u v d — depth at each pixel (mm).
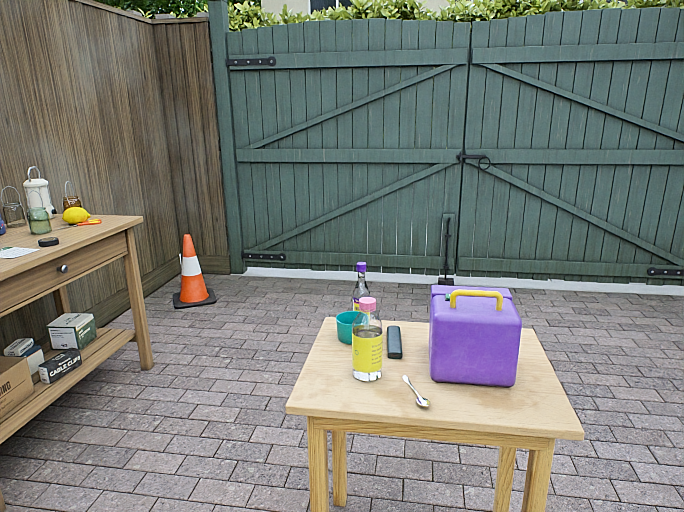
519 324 996
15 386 1693
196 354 2453
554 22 2818
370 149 3190
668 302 3028
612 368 2278
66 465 1696
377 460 1705
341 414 981
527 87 2947
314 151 3254
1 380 1633
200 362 2374
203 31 3105
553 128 2994
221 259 3598
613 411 1964
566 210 3132
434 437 1010
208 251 3590
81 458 1728
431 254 3369
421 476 1627
